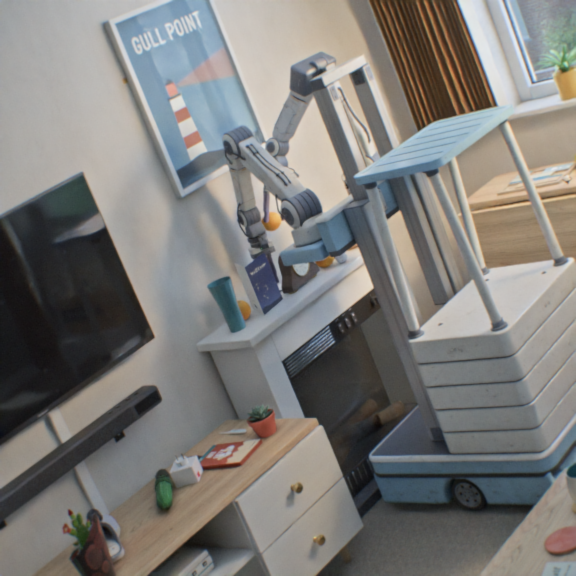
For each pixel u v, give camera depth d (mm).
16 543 3209
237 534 3283
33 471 3187
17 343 3194
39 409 3226
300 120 3831
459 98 4416
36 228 3275
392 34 4461
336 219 3465
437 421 3631
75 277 3360
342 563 3622
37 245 3273
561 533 2436
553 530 2477
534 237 4035
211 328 3828
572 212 3890
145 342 3523
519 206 4016
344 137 3426
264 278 3804
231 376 3773
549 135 4356
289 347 3757
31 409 3206
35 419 3213
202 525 3126
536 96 4463
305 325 3821
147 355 3623
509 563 2424
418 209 3652
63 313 3317
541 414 3316
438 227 3701
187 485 3377
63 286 3326
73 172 3479
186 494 3317
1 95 3313
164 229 3721
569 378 3459
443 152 3162
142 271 3640
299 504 3386
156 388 3517
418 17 4334
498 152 4538
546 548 2406
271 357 3694
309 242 3529
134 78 3645
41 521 3278
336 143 3455
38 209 3286
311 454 3442
